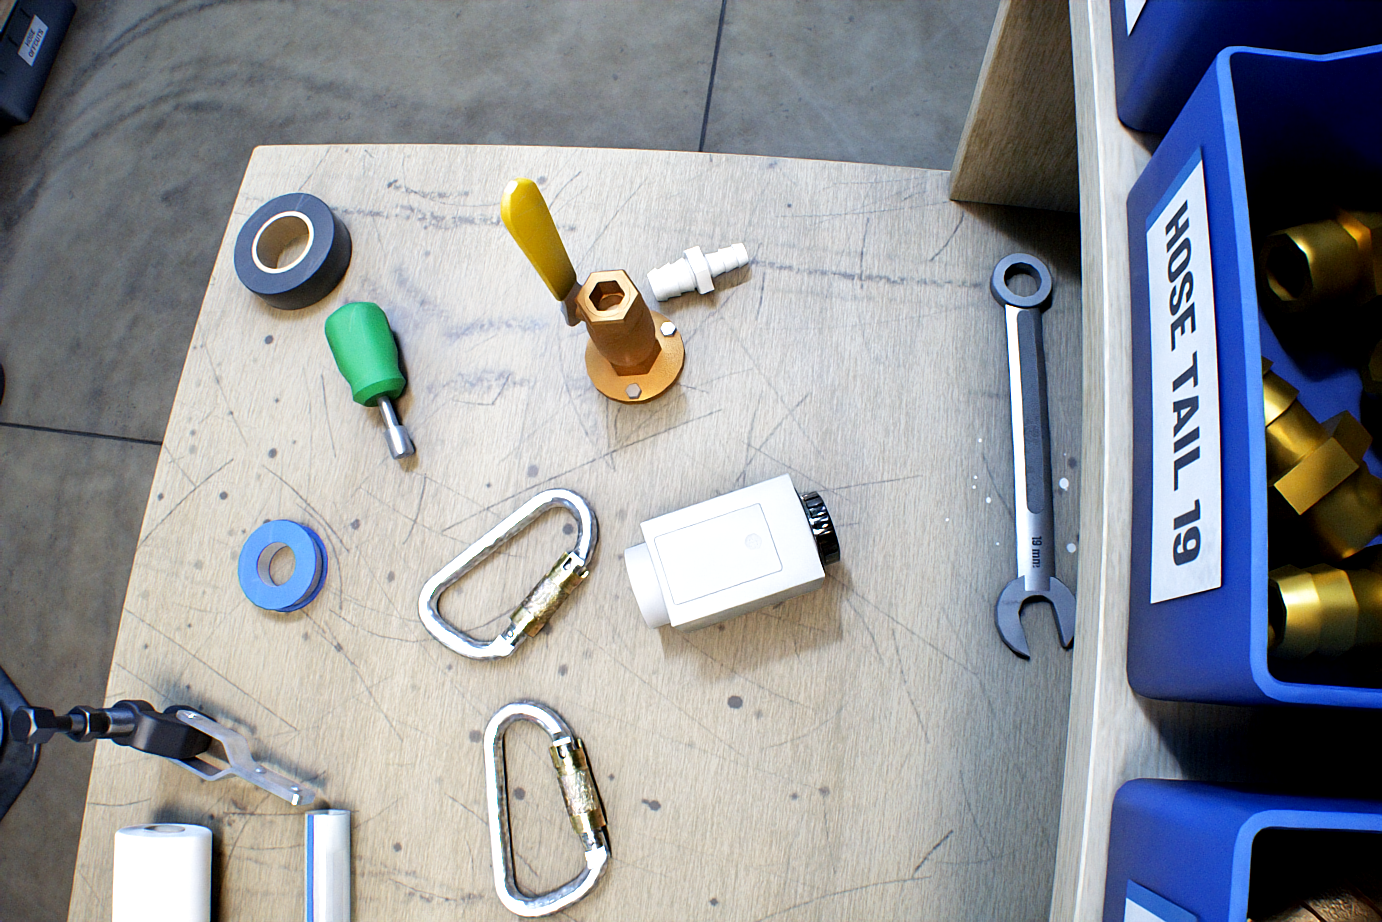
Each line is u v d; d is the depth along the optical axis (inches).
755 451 18.25
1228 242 5.57
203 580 18.86
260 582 18.11
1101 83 8.27
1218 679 5.19
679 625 15.56
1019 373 17.78
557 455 18.69
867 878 15.88
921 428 18.00
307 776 17.48
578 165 20.51
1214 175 5.83
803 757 16.60
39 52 70.00
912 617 17.05
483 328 19.66
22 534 59.37
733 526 15.82
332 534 18.79
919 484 17.71
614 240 19.87
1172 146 6.67
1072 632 16.36
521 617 17.21
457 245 20.31
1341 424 6.01
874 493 17.76
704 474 18.24
